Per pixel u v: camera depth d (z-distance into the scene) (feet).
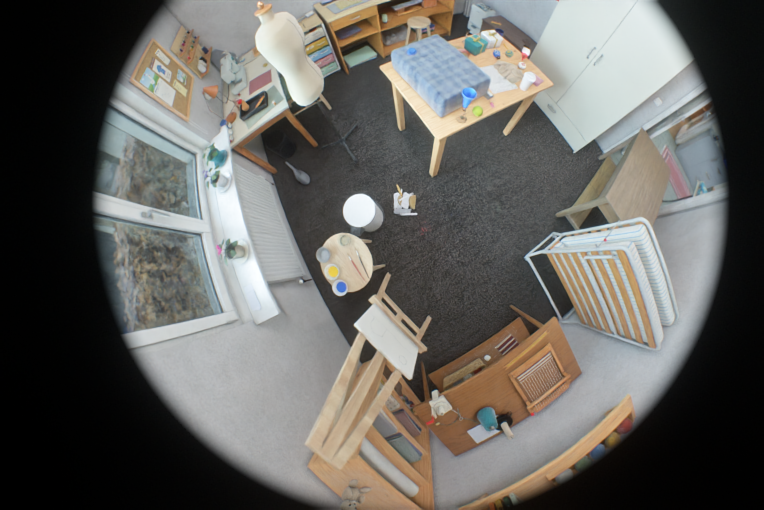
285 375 2.753
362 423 1.493
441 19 8.150
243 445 1.141
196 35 3.781
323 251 4.294
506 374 3.226
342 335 5.614
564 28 4.265
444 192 6.677
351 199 5.219
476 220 6.436
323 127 7.414
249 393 1.863
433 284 6.016
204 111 3.974
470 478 1.980
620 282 2.743
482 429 2.887
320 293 6.001
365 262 4.256
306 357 3.608
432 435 3.676
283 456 1.431
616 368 2.456
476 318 5.715
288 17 2.518
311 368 3.495
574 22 3.844
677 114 3.760
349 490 1.287
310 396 2.870
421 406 3.120
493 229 6.352
